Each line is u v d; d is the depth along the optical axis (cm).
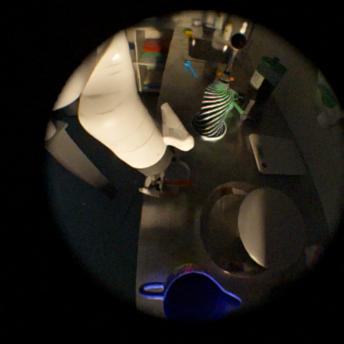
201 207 36.7
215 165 44.0
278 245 32.4
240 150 49.0
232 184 40.3
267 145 50.4
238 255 32.5
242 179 43.3
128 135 13.6
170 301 23.2
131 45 138.7
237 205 38.9
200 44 105.3
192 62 75.6
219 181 41.5
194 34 106.1
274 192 39.8
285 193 43.9
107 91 11.2
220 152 46.9
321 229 39.8
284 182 46.0
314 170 49.1
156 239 31.1
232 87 69.3
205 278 27.0
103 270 89.1
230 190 40.5
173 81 62.3
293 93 59.2
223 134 50.2
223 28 141.3
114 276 89.0
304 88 52.7
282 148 51.4
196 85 63.9
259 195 38.3
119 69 10.9
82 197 111.0
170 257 29.8
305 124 53.5
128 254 98.8
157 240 31.0
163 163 22.8
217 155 46.0
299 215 37.6
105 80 11.2
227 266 30.7
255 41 88.1
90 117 11.0
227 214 37.1
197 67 73.4
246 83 74.8
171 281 20.3
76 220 101.2
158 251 29.9
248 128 55.6
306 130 53.1
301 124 55.6
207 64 66.1
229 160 46.0
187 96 58.4
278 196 39.3
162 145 19.9
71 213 102.6
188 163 42.5
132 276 91.9
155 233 31.7
